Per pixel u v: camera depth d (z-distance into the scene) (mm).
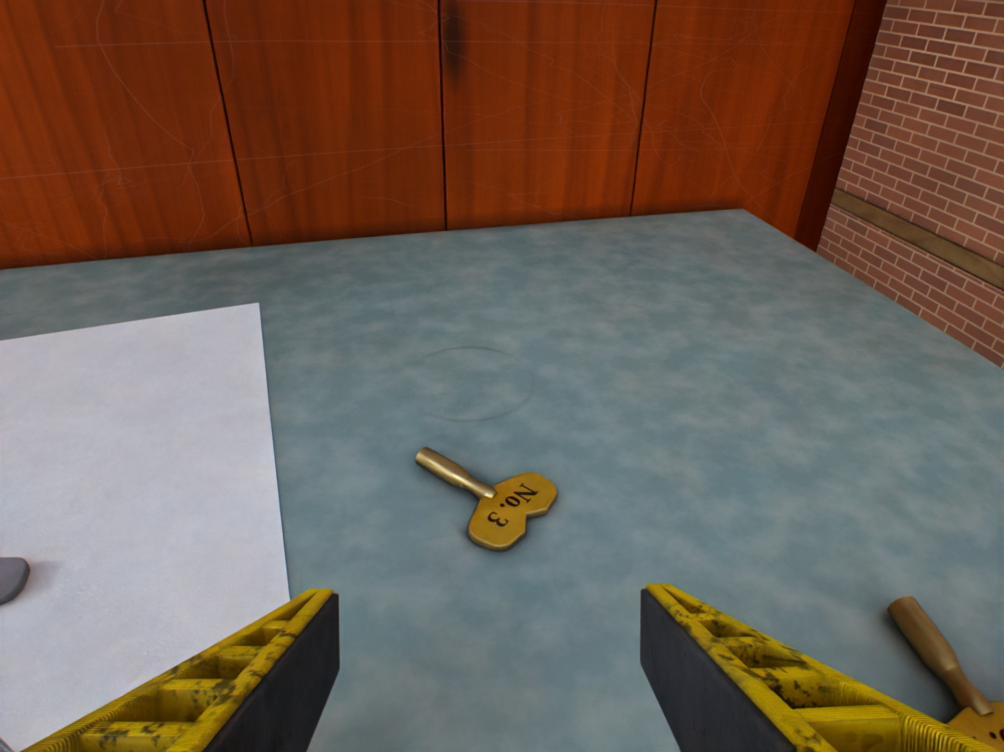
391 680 164
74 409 257
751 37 420
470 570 195
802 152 477
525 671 167
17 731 149
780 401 271
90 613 178
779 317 334
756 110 449
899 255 416
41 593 183
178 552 197
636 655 171
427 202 426
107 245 389
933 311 396
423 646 173
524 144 421
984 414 265
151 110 357
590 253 401
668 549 203
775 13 415
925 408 268
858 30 437
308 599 99
